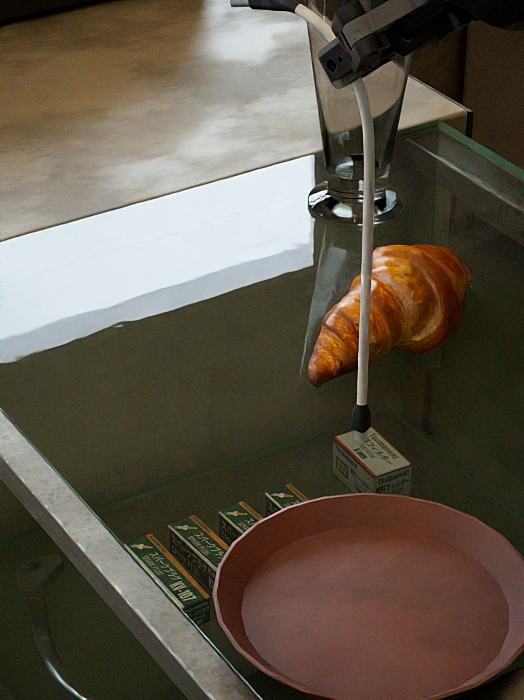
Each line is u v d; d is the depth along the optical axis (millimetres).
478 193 1327
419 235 1447
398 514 960
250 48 1516
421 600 909
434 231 1458
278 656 874
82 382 1328
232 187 1320
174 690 1538
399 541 949
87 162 1334
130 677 1501
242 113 1407
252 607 904
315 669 866
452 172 1348
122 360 1339
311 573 927
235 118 1399
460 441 2596
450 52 2954
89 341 1314
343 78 900
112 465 1382
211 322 1369
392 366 1500
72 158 1340
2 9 1545
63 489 994
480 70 2891
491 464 2548
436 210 1448
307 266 1396
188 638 891
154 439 1393
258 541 938
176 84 1453
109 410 1355
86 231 1267
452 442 2593
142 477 1405
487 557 933
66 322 1295
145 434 1386
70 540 961
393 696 850
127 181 1308
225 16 1576
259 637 885
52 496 989
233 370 1405
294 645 881
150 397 1371
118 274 1300
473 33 2879
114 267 1295
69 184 1304
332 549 944
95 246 1278
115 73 1472
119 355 1335
